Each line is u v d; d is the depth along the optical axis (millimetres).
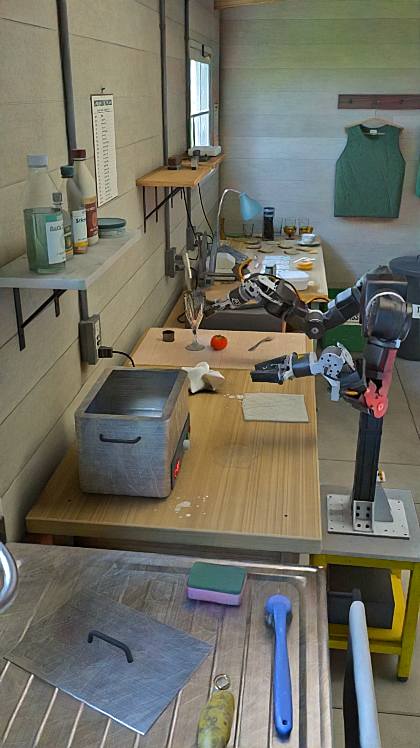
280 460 1616
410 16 4247
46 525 1402
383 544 2018
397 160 4499
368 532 2054
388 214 4636
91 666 1045
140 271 2444
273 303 2060
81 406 1444
